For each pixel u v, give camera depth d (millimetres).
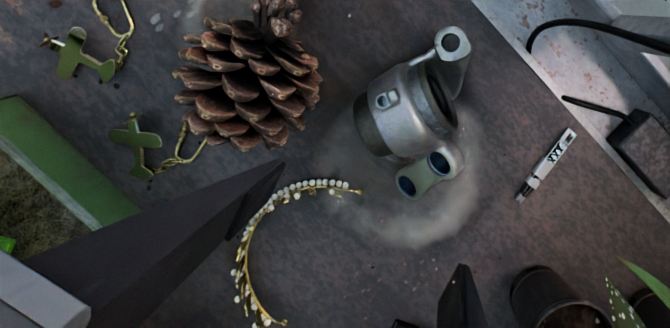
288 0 363
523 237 443
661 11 655
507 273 442
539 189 444
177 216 117
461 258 436
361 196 422
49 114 387
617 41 390
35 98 385
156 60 397
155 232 108
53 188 338
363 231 423
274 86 310
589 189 450
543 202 444
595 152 450
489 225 438
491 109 435
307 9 412
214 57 310
